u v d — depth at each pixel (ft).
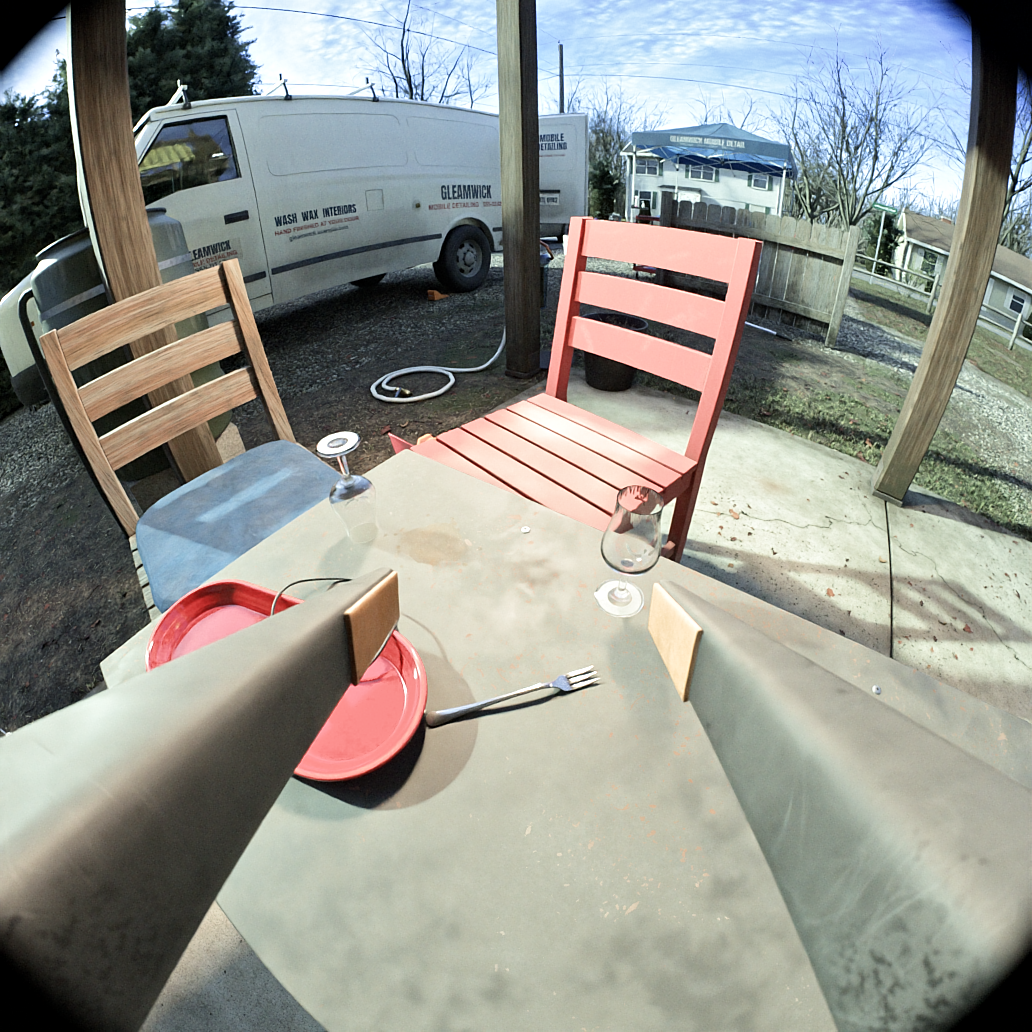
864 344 11.492
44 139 7.179
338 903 0.663
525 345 7.191
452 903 0.685
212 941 1.487
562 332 3.289
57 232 9.651
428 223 11.447
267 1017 1.186
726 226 10.570
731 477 5.131
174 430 2.429
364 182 9.170
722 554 4.098
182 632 1.190
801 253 9.745
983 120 1.577
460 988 0.537
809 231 9.218
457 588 1.382
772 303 11.076
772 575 3.841
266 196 7.403
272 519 2.133
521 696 1.086
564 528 1.593
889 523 4.366
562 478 2.637
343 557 1.496
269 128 6.697
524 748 0.973
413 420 6.445
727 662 0.192
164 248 2.907
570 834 0.804
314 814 0.820
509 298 6.819
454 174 11.251
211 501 2.292
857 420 6.659
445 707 1.062
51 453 6.929
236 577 1.415
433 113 9.933
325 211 8.759
